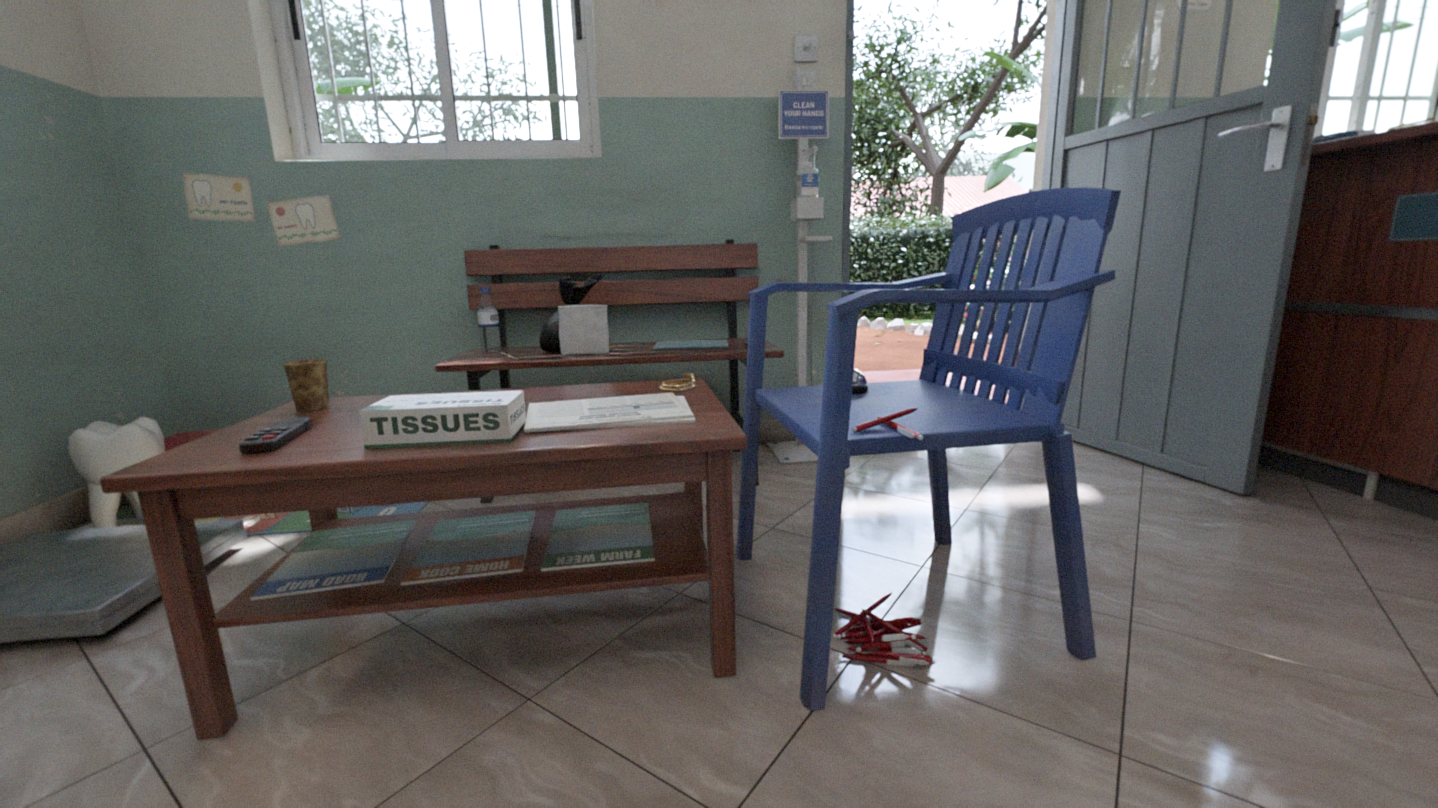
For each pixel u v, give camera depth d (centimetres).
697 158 221.6
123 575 132.2
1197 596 127.1
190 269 211.2
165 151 203.0
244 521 179.8
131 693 106.2
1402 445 163.3
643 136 218.1
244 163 206.2
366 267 217.2
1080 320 97.8
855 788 82.9
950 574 138.8
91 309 190.6
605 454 91.6
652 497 140.3
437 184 214.0
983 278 126.4
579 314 189.2
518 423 98.8
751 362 138.1
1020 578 136.2
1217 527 158.9
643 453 92.5
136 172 203.3
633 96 215.0
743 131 221.4
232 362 219.0
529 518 129.0
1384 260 165.3
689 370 237.6
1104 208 95.2
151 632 124.5
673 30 211.9
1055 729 92.3
